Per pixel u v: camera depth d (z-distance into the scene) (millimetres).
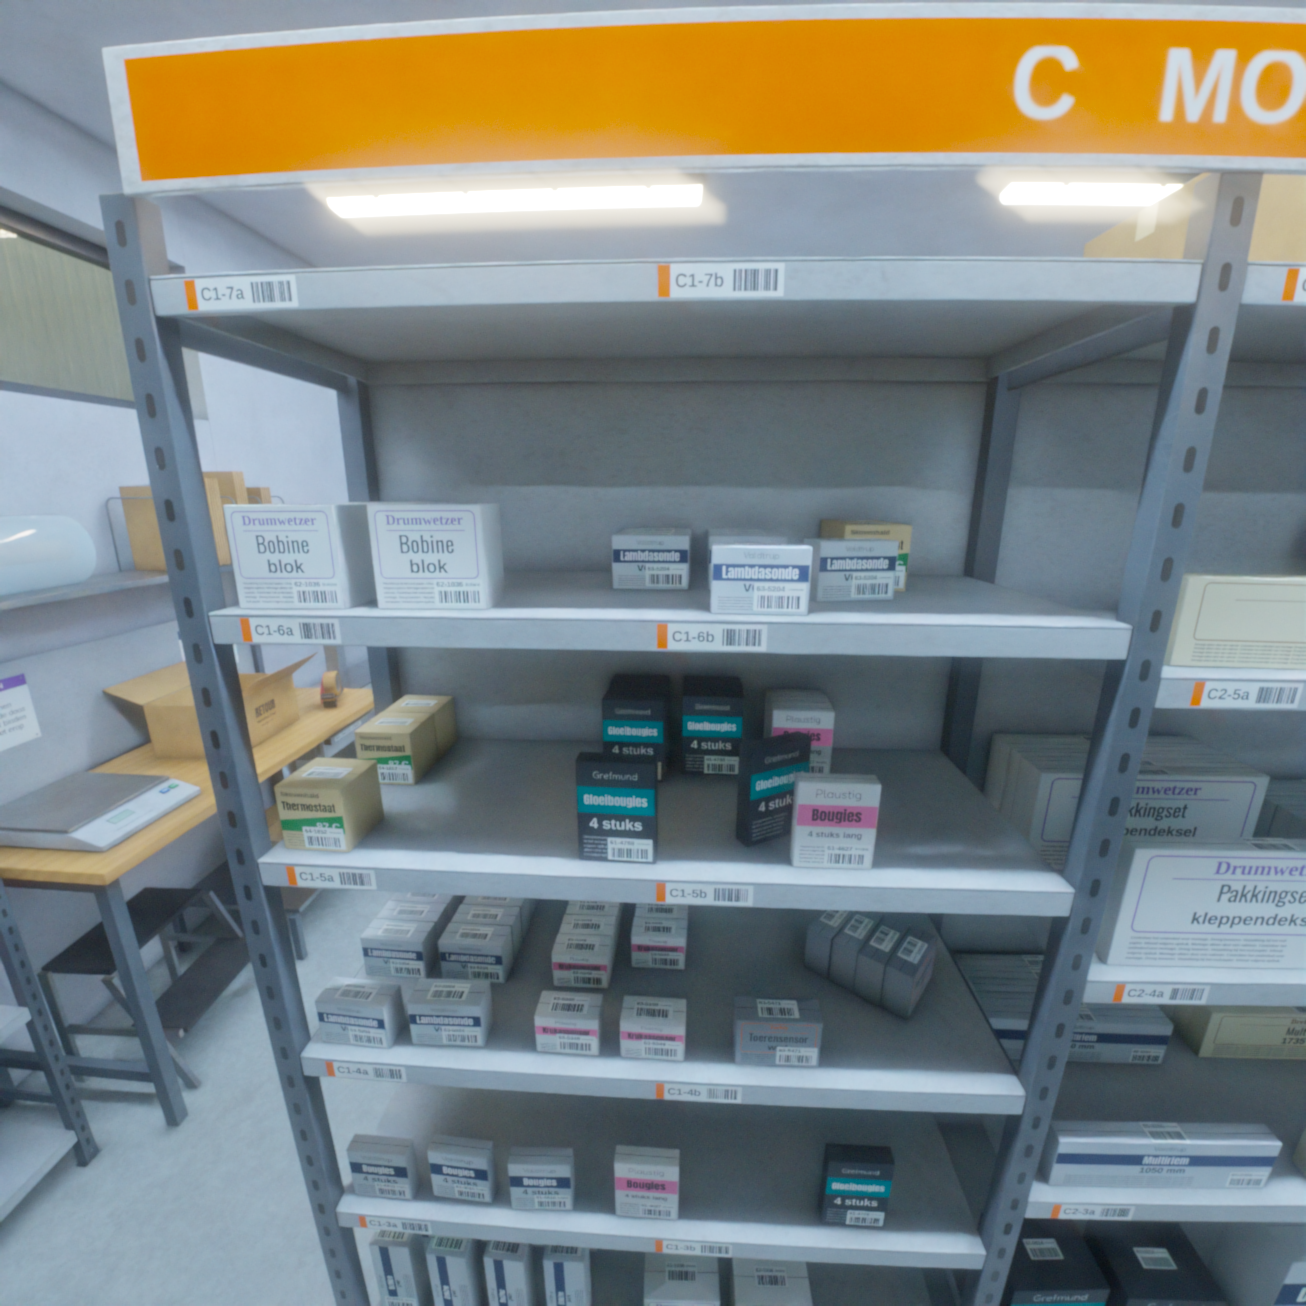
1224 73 458
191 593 627
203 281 547
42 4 1427
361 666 3666
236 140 510
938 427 908
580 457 949
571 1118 1017
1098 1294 880
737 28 470
